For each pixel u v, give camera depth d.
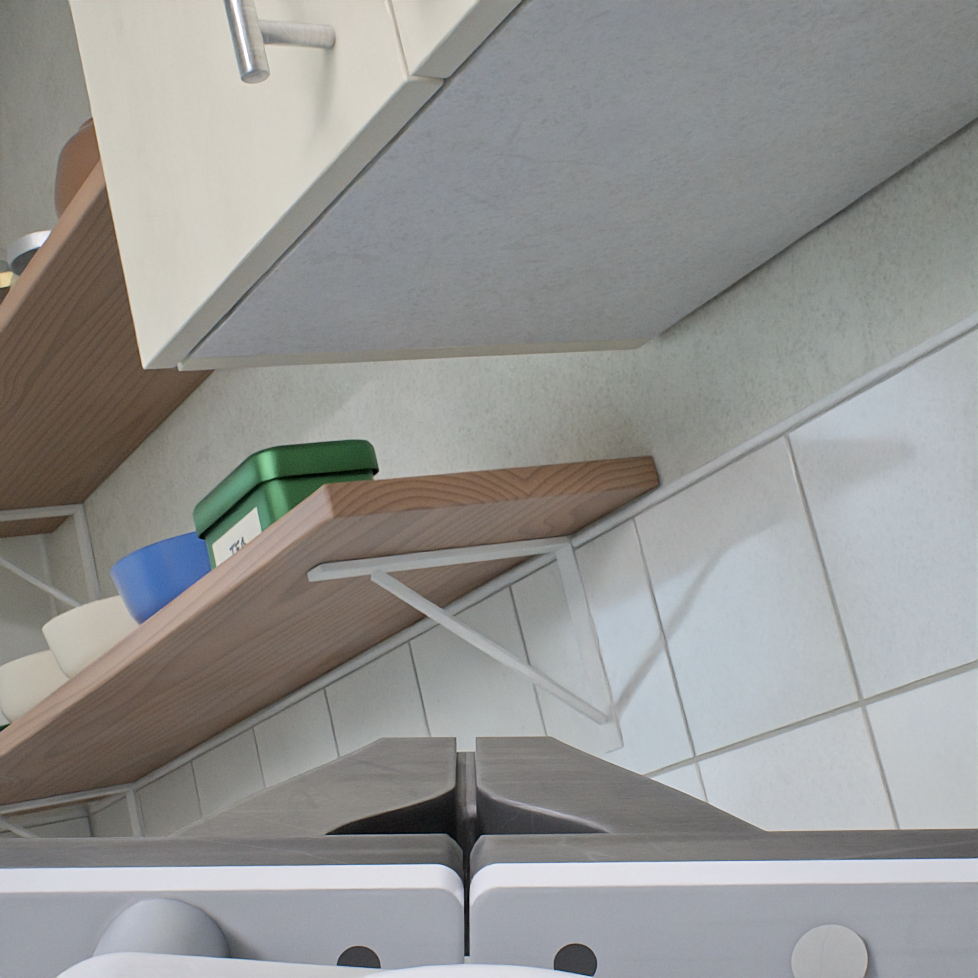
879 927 0.123
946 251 0.906
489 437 1.270
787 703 1.023
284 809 0.170
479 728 1.300
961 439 0.901
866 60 0.776
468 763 0.192
